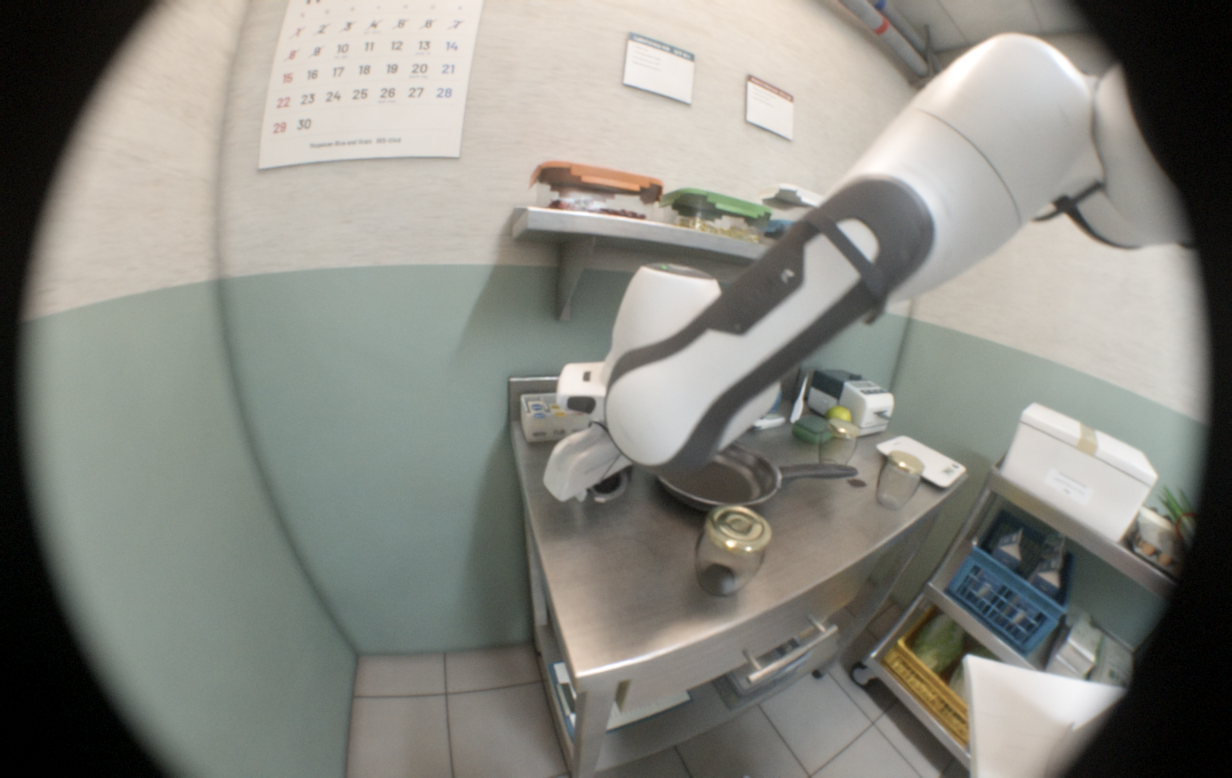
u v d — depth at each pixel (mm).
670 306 302
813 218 149
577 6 446
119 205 150
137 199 177
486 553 786
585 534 403
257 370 473
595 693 293
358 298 516
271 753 253
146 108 136
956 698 459
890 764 483
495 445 702
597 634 274
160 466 253
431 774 500
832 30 604
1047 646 339
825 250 150
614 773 585
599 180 418
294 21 276
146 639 142
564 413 607
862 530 415
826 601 394
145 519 206
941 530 947
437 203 513
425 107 441
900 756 495
